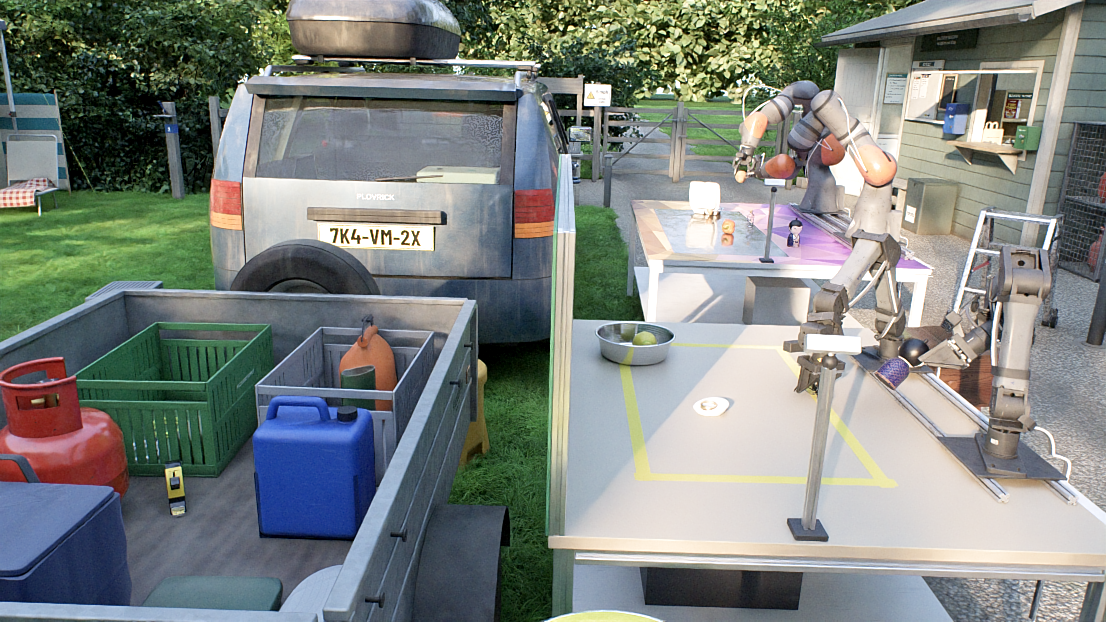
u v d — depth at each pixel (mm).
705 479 1648
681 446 1795
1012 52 7457
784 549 1430
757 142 4607
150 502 1974
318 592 1438
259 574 1704
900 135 9878
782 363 2344
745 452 1774
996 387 1707
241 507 1962
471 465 3135
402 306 2513
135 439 2067
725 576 1985
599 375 2210
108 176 9842
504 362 4257
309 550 1794
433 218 3516
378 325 2532
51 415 1720
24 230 7327
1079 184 7006
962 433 1902
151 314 2537
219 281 3736
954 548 1426
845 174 11399
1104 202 6598
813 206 4953
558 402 1357
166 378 2543
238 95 3673
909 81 9689
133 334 2558
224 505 1969
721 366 2305
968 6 8200
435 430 1859
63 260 6276
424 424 1605
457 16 14760
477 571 1669
